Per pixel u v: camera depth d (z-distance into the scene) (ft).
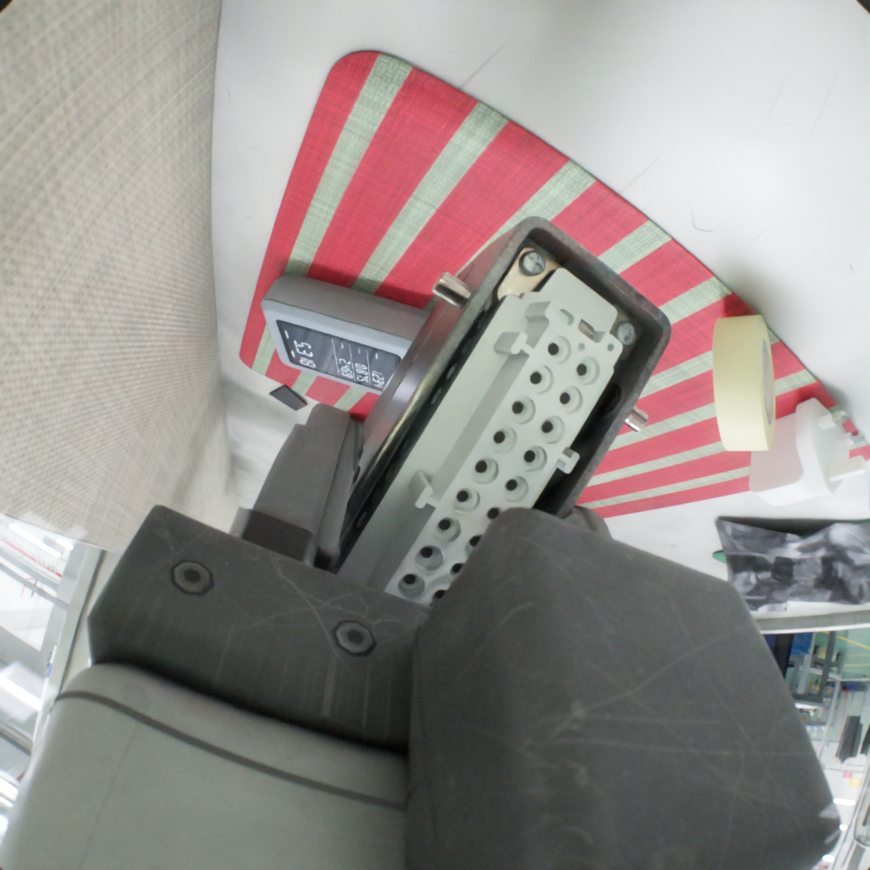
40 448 0.558
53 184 0.362
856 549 1.125
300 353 1.024
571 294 0.372
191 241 0.817
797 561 1.340
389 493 0.379
